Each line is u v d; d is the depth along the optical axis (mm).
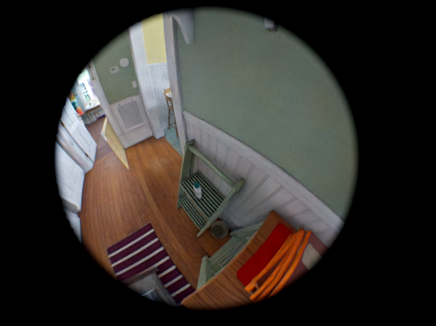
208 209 629
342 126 97
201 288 163
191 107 480
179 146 1799
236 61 202
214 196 695
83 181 1141
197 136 581
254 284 141
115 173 1335
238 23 126
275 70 152
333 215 142
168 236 838
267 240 250
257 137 286
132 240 741
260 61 162
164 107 1905
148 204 1060
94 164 1435
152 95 1393
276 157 263
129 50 847
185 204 871
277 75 155
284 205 304
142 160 1552
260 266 195
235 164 434
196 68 314
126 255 618
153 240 782
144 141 1921
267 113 225
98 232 697
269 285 114
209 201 669
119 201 1032
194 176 811
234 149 379
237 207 623
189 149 634
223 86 281
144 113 1682
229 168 485
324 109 116
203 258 669
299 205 249
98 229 721
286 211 305
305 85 124
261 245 244
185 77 389
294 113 172
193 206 861
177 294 443
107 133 1018
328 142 133
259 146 295
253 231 411
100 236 674
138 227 857
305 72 110
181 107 529
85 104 2498
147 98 1368
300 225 265
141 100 1498
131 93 1310
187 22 177
